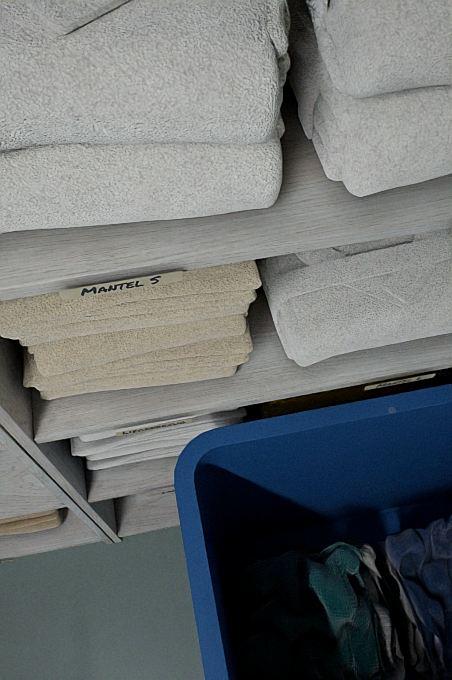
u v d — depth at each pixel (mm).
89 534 1480
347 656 1077
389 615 1160
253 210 562
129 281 531
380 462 1070
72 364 744
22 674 1402
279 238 547
